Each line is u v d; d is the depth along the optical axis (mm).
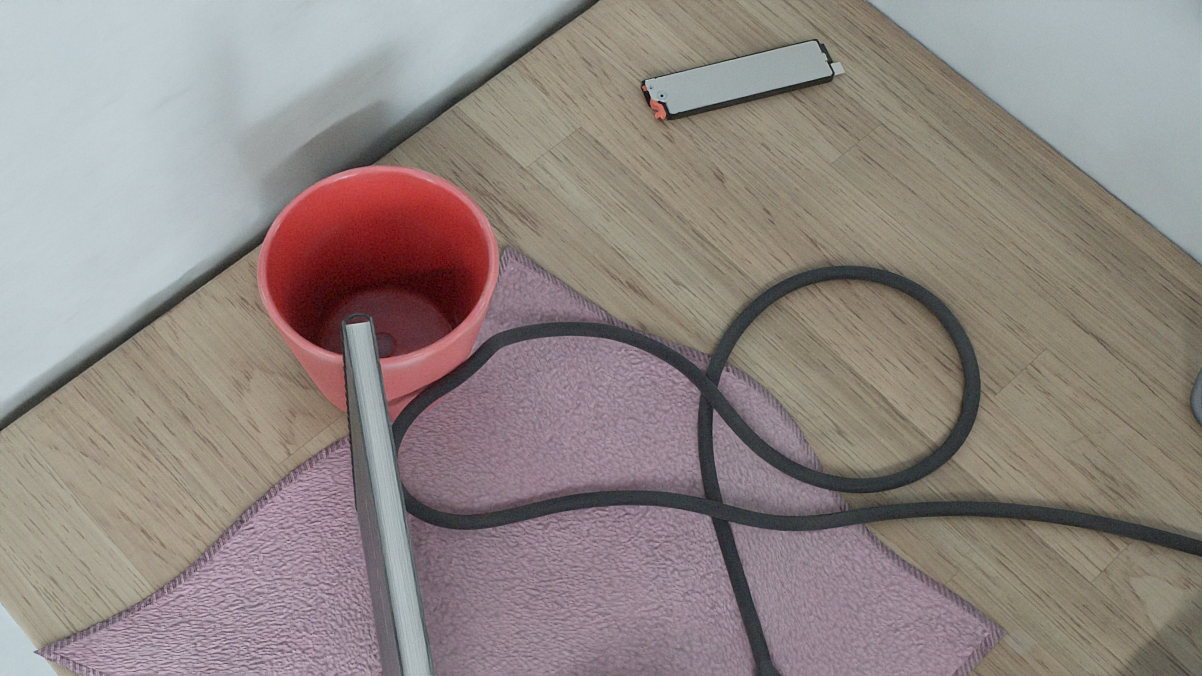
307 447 746
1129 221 805
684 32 858
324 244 731
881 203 809
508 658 700
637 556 722
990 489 738
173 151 702
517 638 704
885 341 773
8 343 724
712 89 834
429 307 771
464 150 822
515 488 736
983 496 737
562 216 805
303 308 741
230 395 758
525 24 858
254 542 723
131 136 669
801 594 714
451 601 711
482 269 694
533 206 807
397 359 658
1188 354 771
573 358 767
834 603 711
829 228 802
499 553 722
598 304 782
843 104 837
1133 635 707
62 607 710
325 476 738
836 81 844
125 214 712
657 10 865
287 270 711
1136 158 788
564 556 722
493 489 736
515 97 838
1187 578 719
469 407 755
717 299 783
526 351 769
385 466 519
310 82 741
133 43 622
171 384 761
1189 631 708
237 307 780
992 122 832
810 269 791
